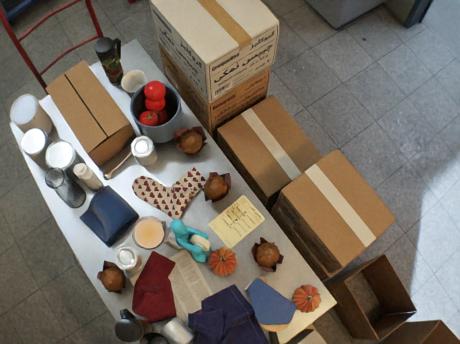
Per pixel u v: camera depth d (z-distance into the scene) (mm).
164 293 1298
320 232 1379
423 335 1621
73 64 2558
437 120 2448
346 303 1861
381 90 2506
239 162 1685
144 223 1240
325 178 1438
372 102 2478
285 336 1261
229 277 1322
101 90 1384
